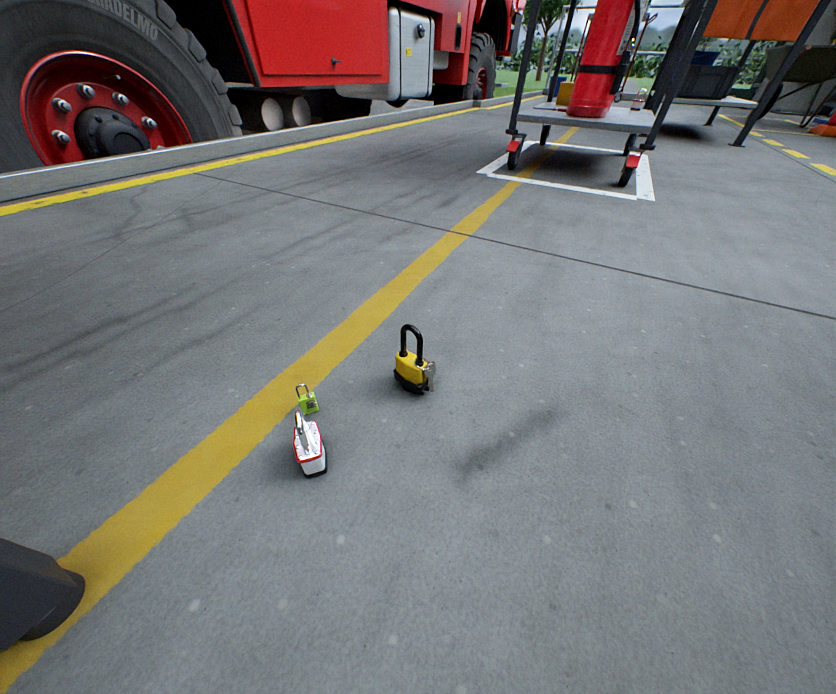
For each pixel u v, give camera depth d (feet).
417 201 3.380
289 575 0.897
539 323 1.829
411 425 1.283
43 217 2.717
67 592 0.790
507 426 1.295
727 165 5.352
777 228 3.148
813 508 1.089
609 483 1.130
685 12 8.147
